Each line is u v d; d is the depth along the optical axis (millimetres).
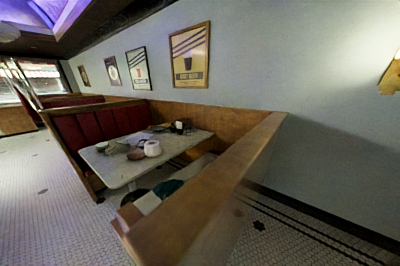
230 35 986
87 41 2310
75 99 2700
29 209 1246
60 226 1089
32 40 2269
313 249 902
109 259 877
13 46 2583
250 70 991
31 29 2137
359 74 686
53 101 2460
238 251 901
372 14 601
